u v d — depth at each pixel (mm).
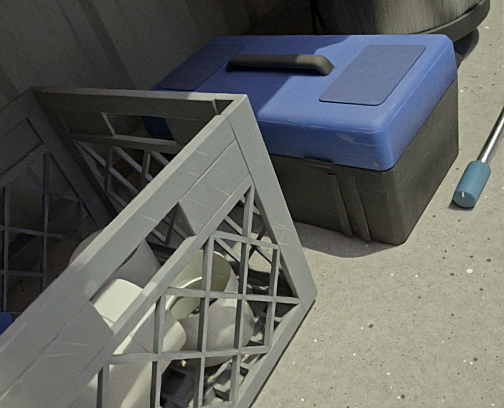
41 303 340
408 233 661
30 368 337
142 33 1013
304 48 742
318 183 661
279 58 698
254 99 675
